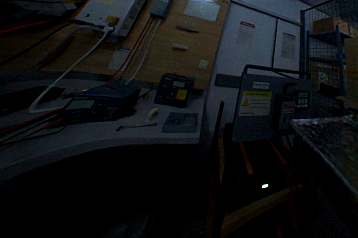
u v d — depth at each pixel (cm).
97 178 46.3
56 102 42.1
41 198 43.4
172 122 46.4
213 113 91.8
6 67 52.0
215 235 34.3
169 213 34.5
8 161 27.7
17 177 48.5
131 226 44.1
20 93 41.1
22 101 39.0
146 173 56.7
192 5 102.8
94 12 59.6
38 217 40.4
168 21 90.8
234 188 41.0
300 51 150.6
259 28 135.5
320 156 30.1
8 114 37.7
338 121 55.9
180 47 86.3
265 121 53.4
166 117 50.6
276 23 144.3
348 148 35.2
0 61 52.0
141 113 47.6
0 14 48.2
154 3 83.8
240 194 41.2
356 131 46.6
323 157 29.3
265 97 57.0
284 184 49.5
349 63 89.3
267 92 58.2
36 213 41.0
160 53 82.4
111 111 38.4
